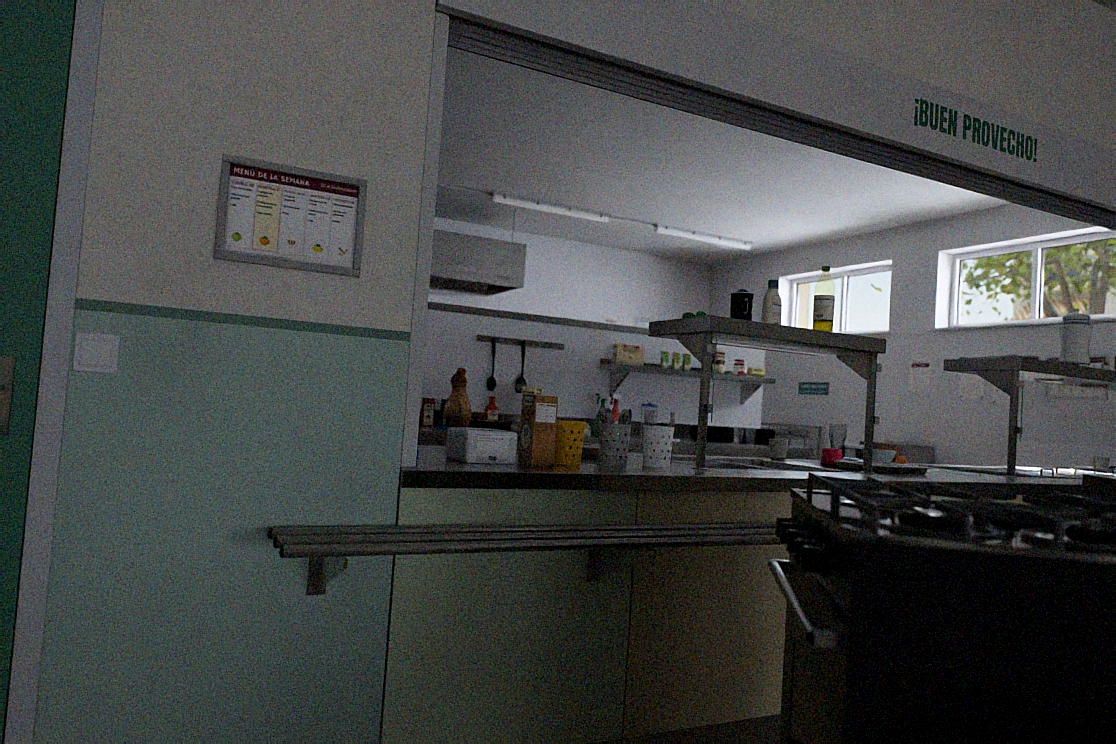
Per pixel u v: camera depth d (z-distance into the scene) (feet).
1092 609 3.262
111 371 5.440
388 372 6.347
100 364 5.399
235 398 5.827
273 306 5.954
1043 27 10.315
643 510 7.428
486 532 6.412
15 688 5.181
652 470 7.974
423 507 6.461
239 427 5.838
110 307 5.468
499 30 6.994
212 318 5.761
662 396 17.681
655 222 25.392
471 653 6.638
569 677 7.056
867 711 3.377
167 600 5.611
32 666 5.225
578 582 7.107
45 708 5.275
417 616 6.430
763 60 8.078
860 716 3.381
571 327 16.652
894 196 20.706
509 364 15.998
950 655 3.338
